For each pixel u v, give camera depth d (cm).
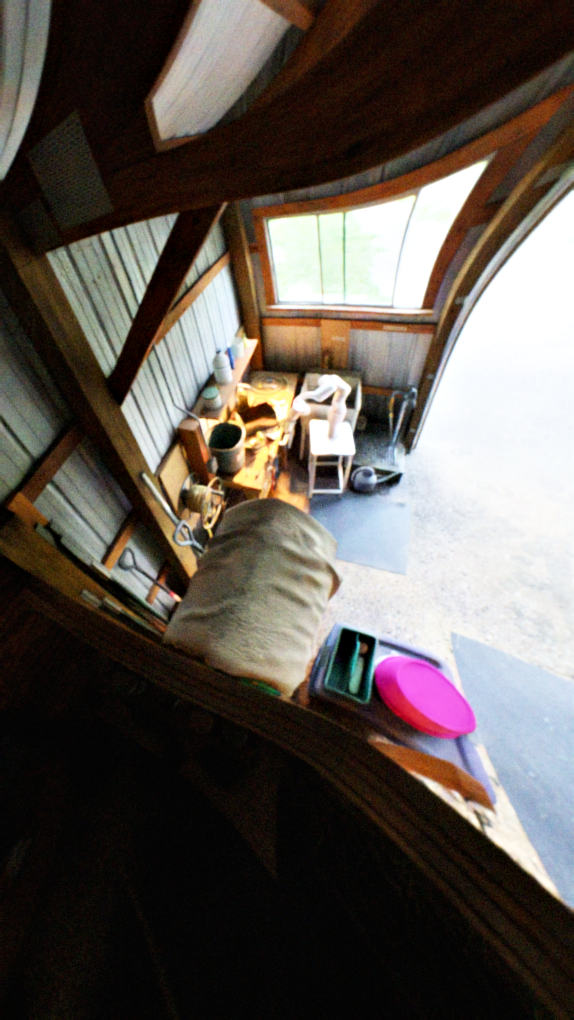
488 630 179.7
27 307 97.6
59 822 169.1
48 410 129.9
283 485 325.1
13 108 65.7
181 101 122.2
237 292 286.5
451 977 134.7
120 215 69.4
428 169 159.2
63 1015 155.2
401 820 47.1
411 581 213.8
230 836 158.3
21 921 154.2
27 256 87.8
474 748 115.2
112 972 153.7
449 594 197.4
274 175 48.1
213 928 148.4
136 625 167.2
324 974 138.6
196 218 65.5
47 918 167.5
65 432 136.5
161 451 212.0
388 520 255.6
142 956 152.1
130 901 159.2
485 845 45.5
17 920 151.1
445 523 230.6
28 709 131.9
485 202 160.4
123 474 158.1
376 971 136.9
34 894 159.7
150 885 159.1
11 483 120.0
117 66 46.6
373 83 37.5
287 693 88.5
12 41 56.0
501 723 158.6
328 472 314.9
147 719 147.9
